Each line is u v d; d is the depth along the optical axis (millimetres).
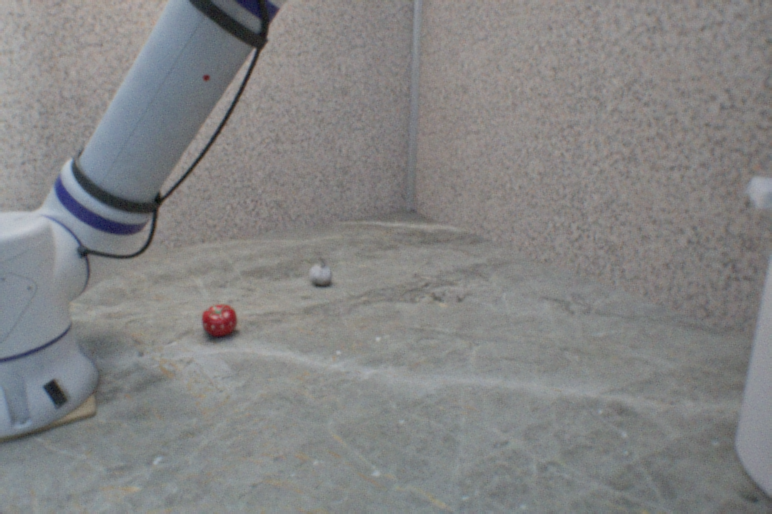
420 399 738
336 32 1462
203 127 1369
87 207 736
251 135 1437
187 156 1373
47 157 1221
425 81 1589
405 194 1753
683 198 941
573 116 1126
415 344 890
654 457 617
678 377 776
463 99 1443
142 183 748
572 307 1016
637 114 995
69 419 700
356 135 1594
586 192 1127
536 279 1158
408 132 1681
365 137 1611
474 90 1397
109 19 1195
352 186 1644
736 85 837
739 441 602
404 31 1562
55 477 607
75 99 1211
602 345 872
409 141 1690
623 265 1074
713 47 858
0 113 1152
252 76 1389
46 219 698
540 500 558
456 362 831
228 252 1388
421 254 1338
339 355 860
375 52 1538
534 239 1287
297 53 1428
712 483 576
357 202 1671
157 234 1399
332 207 1633
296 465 617
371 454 633
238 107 1397
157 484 593
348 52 1498
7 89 1144
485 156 1399
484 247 1380
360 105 1569
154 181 761
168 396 759
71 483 597
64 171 751
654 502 552
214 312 933
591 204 1120
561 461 614
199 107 703
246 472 608
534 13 1176
